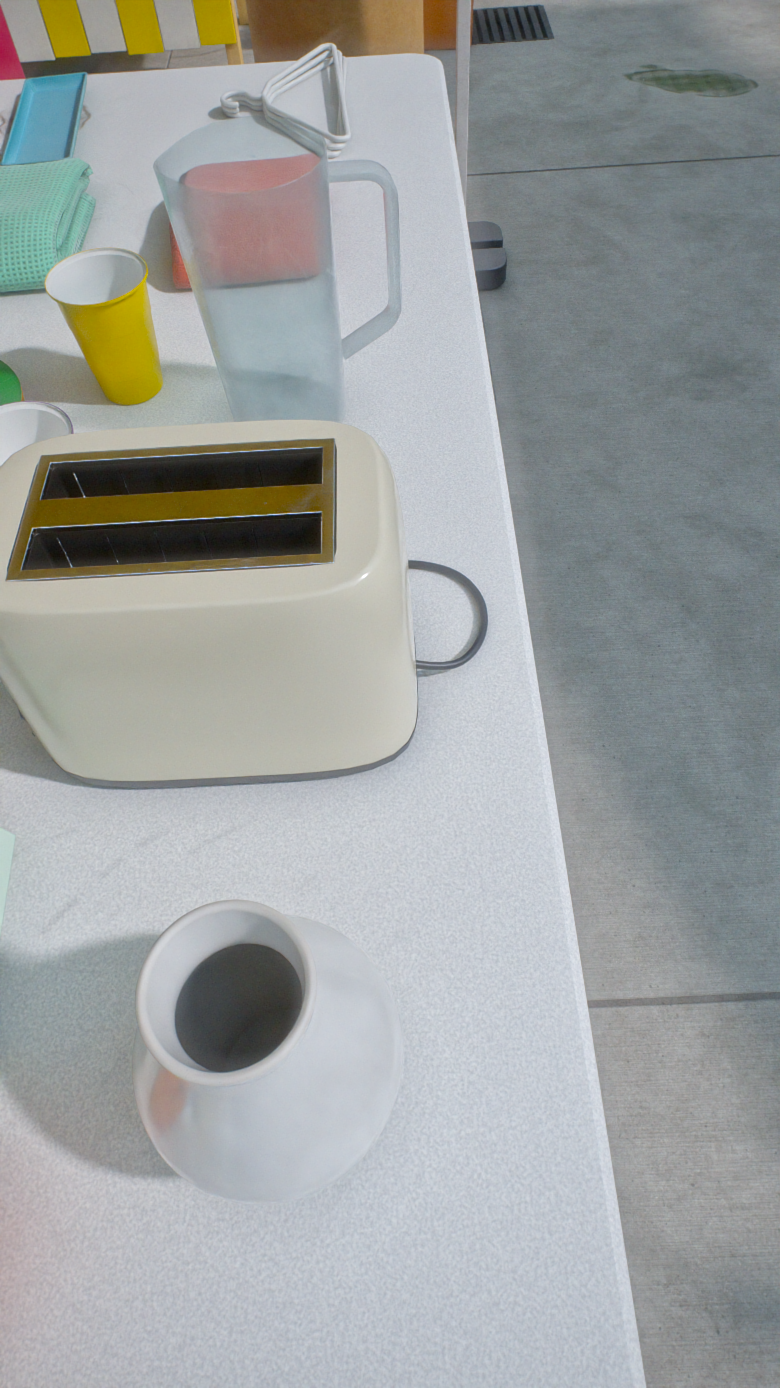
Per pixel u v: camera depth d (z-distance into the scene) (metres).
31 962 0.562
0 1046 0.534
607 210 2.434
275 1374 0.439
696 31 3.065
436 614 0.707
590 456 1.882
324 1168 0.402
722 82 2.835
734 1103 1.168
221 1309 0.455
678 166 2.551
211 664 0.507
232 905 0.377
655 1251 1.080
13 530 0.511
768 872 1.345
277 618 0.481
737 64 2.906
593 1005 1.250
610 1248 0.462
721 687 1.538
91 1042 0.533
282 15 1.919
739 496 1.795
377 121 1.191
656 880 1.346
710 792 1.425
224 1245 0.471
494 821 0.602
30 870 0.598
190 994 0.488
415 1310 0.451
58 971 0.558
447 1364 0.438
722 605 1.639
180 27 2.871
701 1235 1.087
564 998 0.534
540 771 0.622
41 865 0.599
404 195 1.078
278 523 0.514
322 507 0.509
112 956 0.562
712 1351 1.023
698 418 1.934
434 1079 0.512
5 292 0.998
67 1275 0.466
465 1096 0.506
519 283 2.256
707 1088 1.180
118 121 1.227
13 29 2.860
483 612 0.697
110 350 0.814
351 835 0.601
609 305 2.185
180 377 0.895
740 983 1.255
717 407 1.952
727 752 1.465
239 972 0.505
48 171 1.049
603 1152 0.488
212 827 0.610
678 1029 1.224
